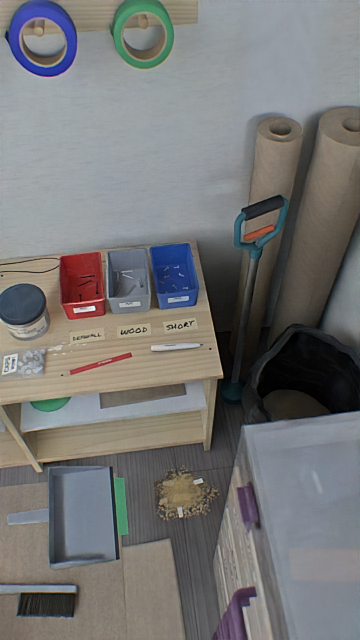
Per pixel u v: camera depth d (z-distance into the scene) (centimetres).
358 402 139.9
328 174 120.2
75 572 147.7
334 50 111.5
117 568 148.2
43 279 143.8
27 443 148.6
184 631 138.8
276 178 121.0
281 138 114.2
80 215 139.4
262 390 161.2
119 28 94.0
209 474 163.3
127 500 159.0
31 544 152.0
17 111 113.4
